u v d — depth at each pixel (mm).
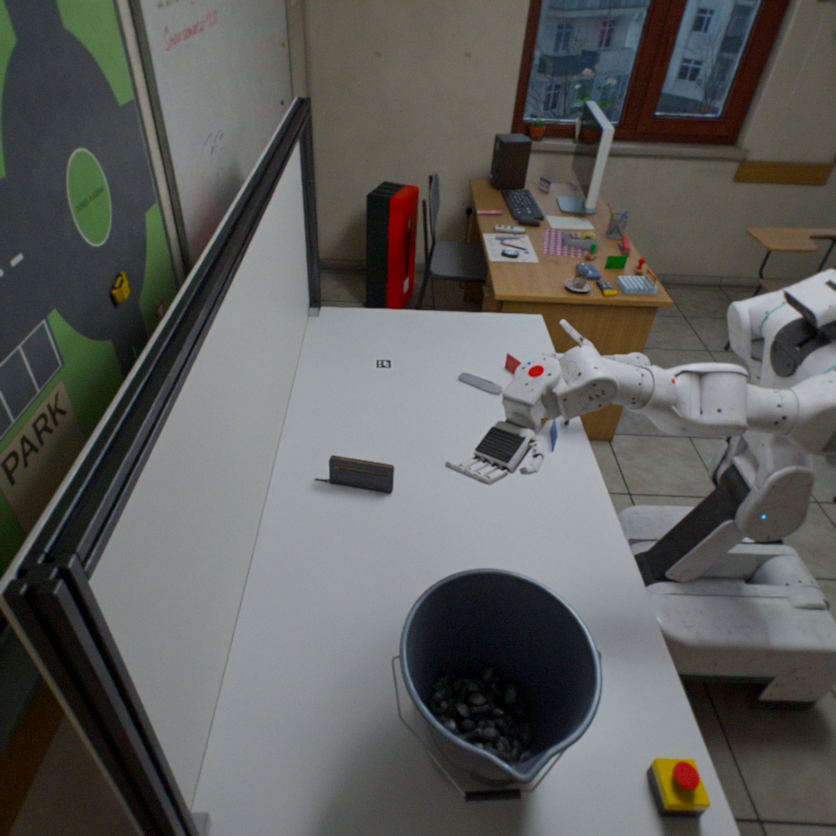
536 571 1388
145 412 652
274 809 995
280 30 2653
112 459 594
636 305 2398
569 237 2739
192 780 993
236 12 1973
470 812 1005
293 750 1065
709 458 2813
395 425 1771
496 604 1081
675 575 1775
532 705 1115
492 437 1066
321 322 2211
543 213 3087
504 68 3432
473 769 887
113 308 1191
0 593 475
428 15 3282
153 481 774
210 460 1024
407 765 1055
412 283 3820
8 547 900
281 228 1633
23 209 903
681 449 2853
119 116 1192
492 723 1088
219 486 1086
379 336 2156
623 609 1322
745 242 4062
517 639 1104
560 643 1025
